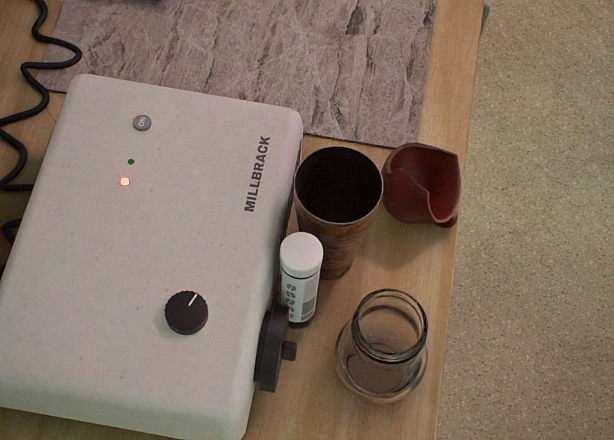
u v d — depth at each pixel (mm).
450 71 1008
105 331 755
